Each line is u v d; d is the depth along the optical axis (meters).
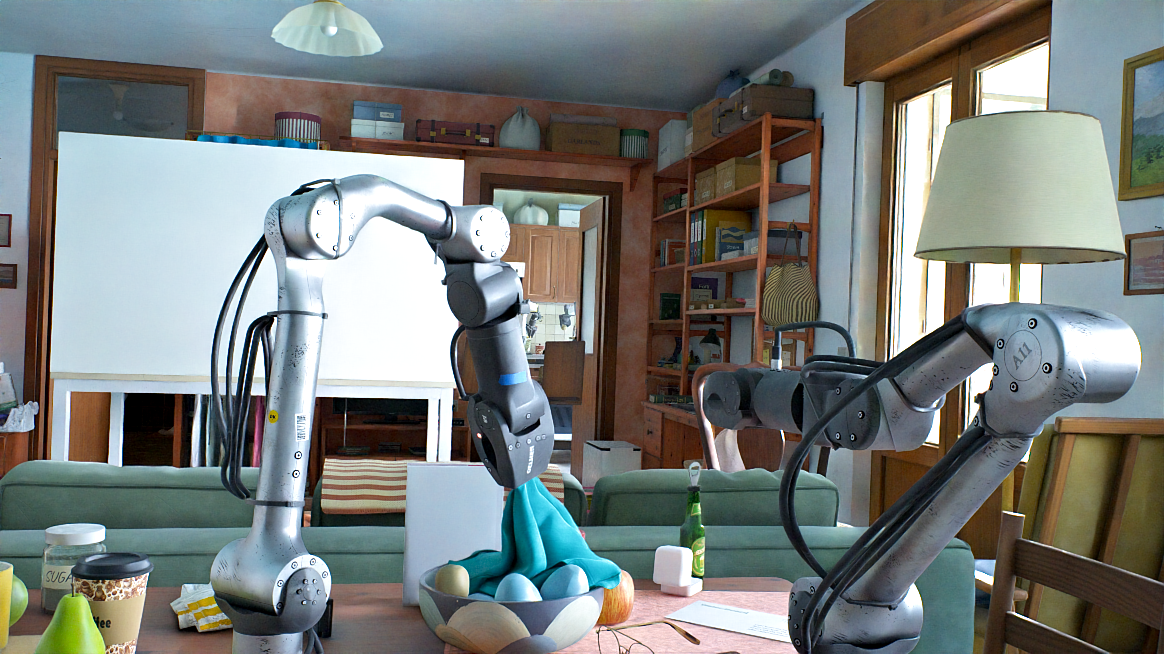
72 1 5.143
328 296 4.077
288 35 4.147
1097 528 2.366
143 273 3.930
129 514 1.709
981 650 2.505
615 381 7.001
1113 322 0.700
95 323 3.895
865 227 4.638
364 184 1.026
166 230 3.947
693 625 1.350
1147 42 2.940
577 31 5.342
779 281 4.965
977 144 1.971
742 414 1.088
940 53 4.162
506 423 1.210
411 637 1.270
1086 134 1.933
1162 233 2.835
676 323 6.707
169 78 6.392
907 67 4.390
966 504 0.795
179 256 3.957
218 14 5.273
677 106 7.001
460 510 1.406
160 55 6.140
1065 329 0.679
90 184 3.888
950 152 2.035
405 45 5.727
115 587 1.109
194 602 1.280
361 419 6.653
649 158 7.059
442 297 4.173
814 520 1.976
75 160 3.877
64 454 3.889
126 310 3.918
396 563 1.614
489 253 1.161
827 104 5.030
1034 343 0.690
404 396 4.158
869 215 4.642
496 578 1.240
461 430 6.632
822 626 0.903
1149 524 2.389
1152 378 2.874
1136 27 2.985
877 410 0.880
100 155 3.895
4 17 5.465
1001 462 0.759
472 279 1.161
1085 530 2.359
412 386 4.155
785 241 5.113
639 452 6.010
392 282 4.130
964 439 0.736
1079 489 2.332
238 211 4.003
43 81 6.225
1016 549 1.574
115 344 3.910
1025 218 1.890
